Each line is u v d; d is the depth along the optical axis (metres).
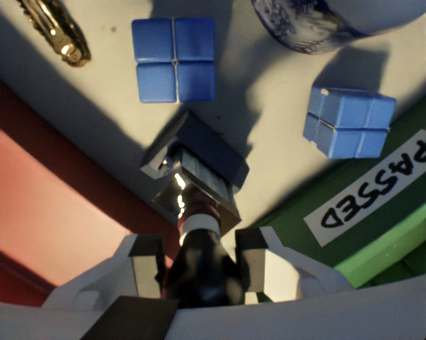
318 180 0.198
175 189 0.118
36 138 0.138
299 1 0.104
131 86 0.154
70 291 0.058
